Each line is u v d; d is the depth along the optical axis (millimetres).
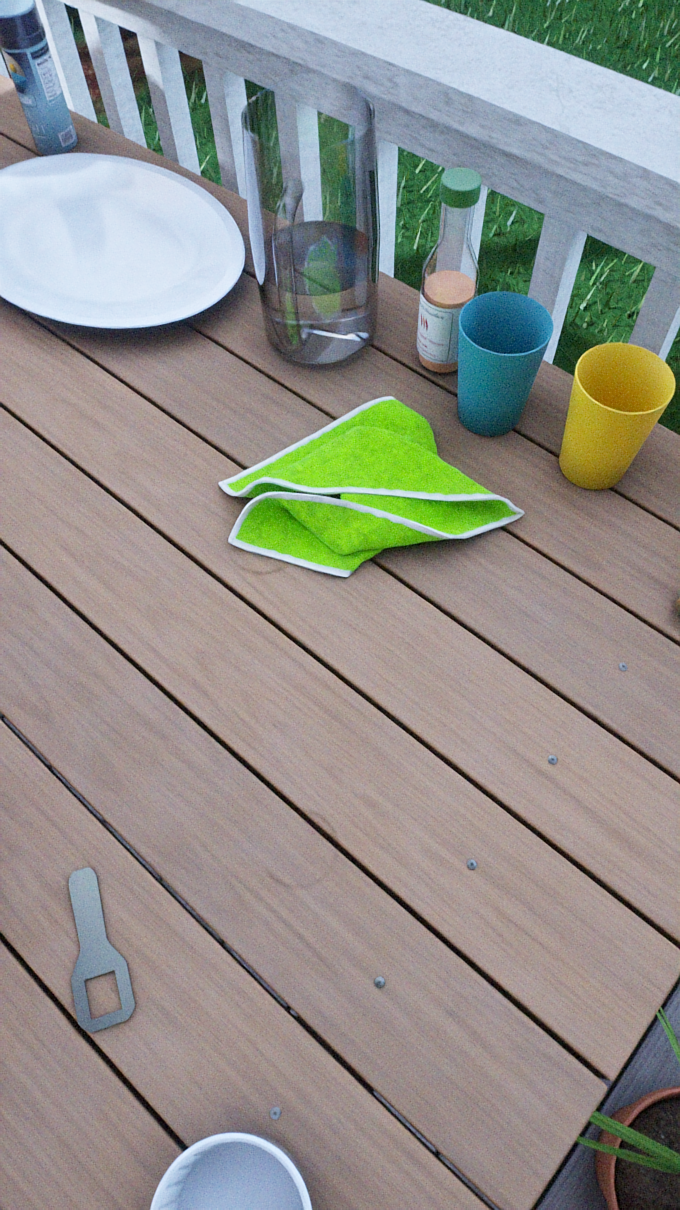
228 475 705
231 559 660
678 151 608
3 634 628
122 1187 443
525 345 688
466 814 550
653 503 681
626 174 612
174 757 574
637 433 612
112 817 553
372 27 719
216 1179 440
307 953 506
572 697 592
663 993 489
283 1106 463
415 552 660
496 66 678
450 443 718
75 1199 440
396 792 559
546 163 653
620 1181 908
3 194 898
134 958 506
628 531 666
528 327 673
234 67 873
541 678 602
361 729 583
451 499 659
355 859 540
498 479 697
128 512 686
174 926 516
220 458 715
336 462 683
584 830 542
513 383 652
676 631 618
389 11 736
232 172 1012
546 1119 457
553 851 536
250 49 838
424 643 617
